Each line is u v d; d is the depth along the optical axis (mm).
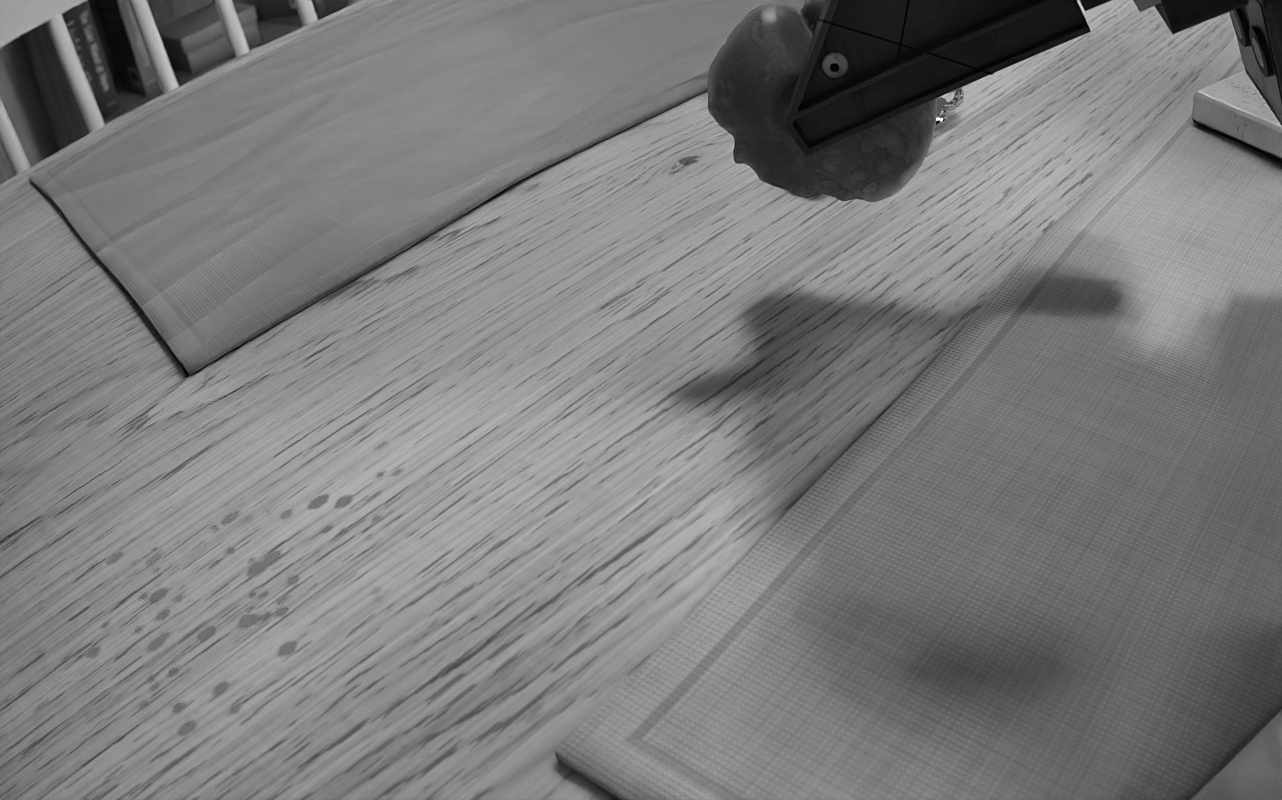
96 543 257
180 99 550
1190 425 228
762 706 189
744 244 324
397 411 283
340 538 246
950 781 169
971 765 171
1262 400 230
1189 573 195
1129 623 189
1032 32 214
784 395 264
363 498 257
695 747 184
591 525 238
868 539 217
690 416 263
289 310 331
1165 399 236
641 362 284
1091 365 250
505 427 271
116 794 192
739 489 240
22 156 649
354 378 299
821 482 233
